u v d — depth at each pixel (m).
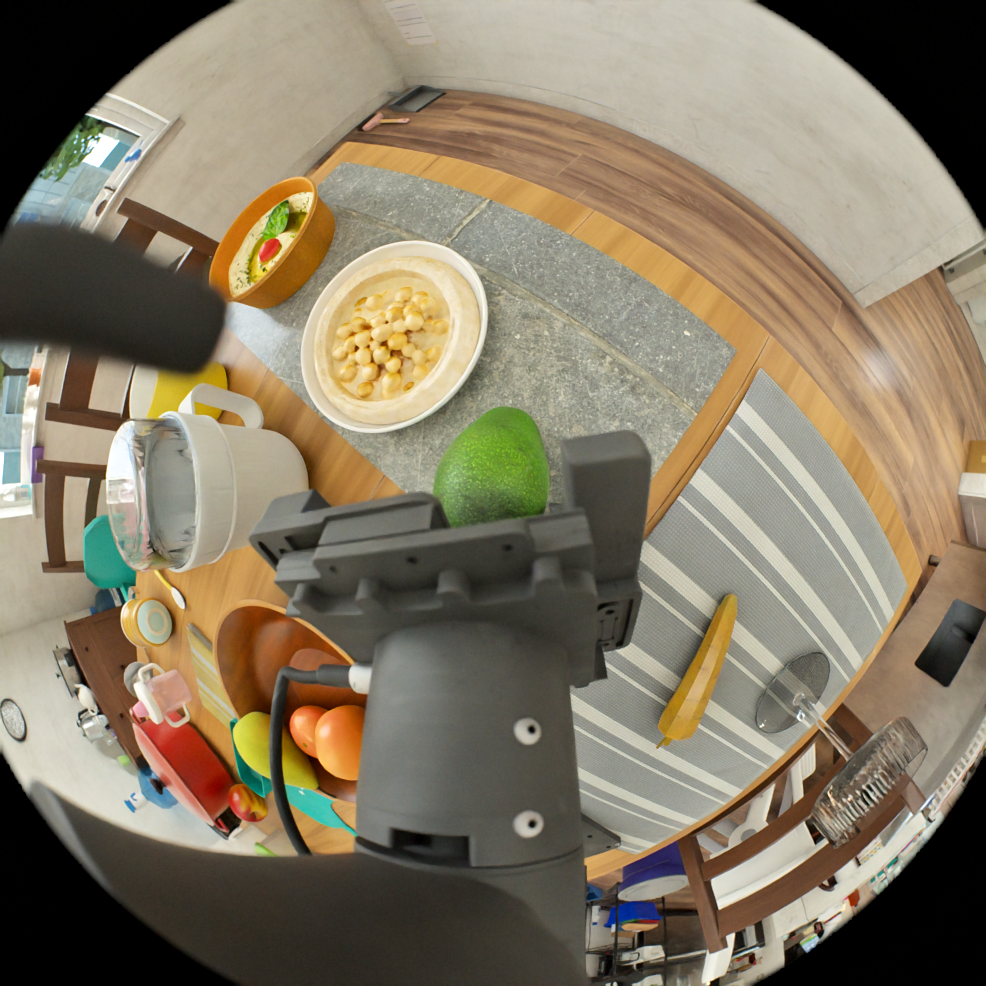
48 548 0.346
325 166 0.255
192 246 0.316
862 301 0.651
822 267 0.706
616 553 0.099
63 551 0.410
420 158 0.234
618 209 0.864
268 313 0.273
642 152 0.810
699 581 0.215
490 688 0.067
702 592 0.215
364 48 0.523
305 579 0.077
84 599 1.105
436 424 0.246
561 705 0.072
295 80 0.513
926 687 0.282
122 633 1.143
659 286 0.209
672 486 0.219
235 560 0.300
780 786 0.832
